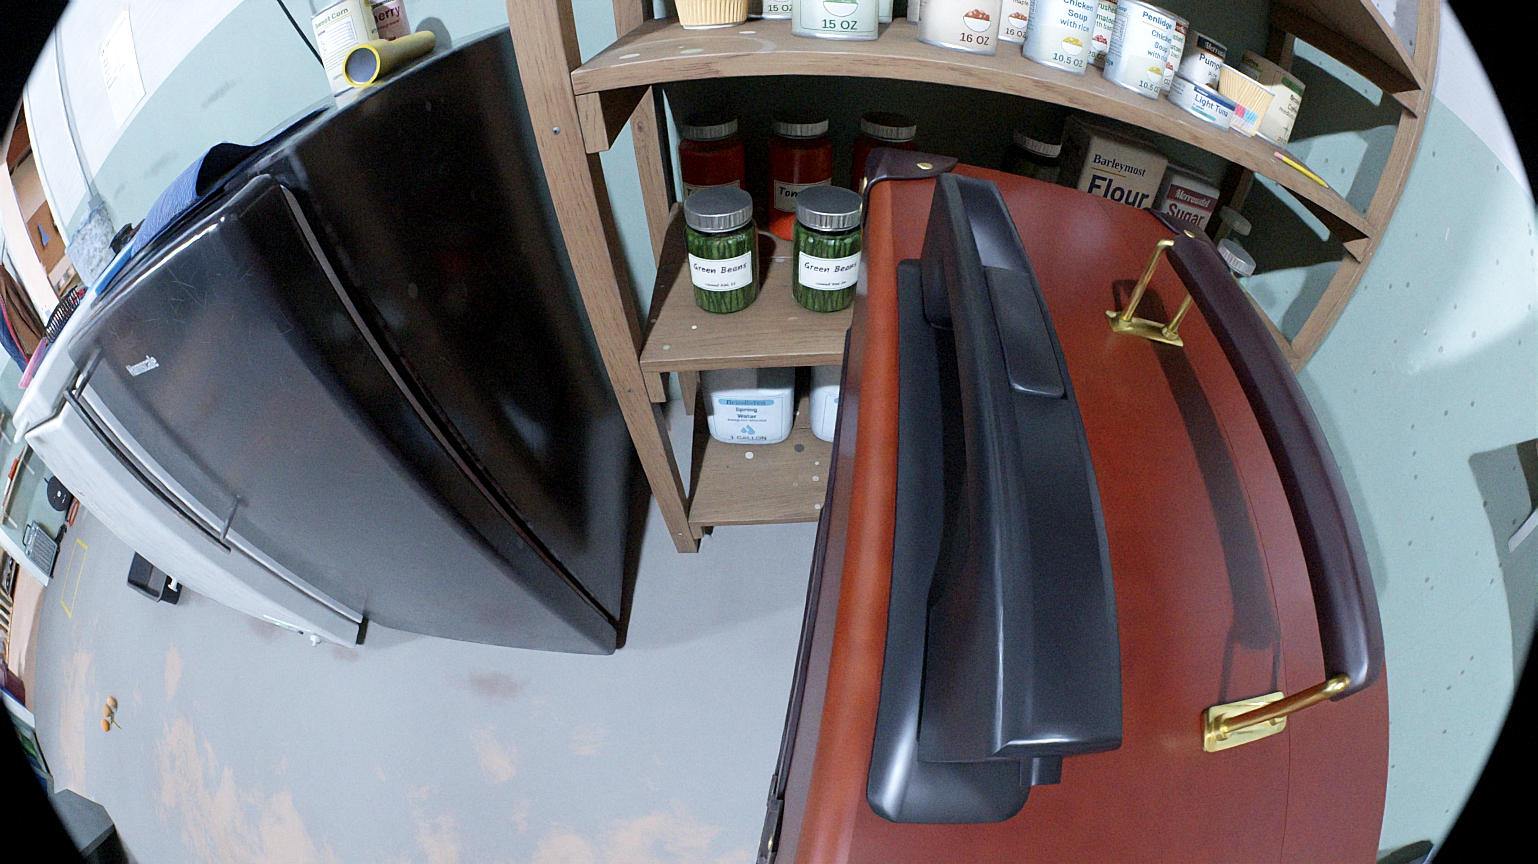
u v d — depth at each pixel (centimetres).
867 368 17.6
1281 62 35.8
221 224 12.9
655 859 55.9
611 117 33.3
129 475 26.3
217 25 26.9
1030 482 7.6
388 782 58.1
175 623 66.1
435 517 34.7
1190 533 12.0
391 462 28.7
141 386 19.3
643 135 61.8
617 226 78.4
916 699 9.9
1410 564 25.8
